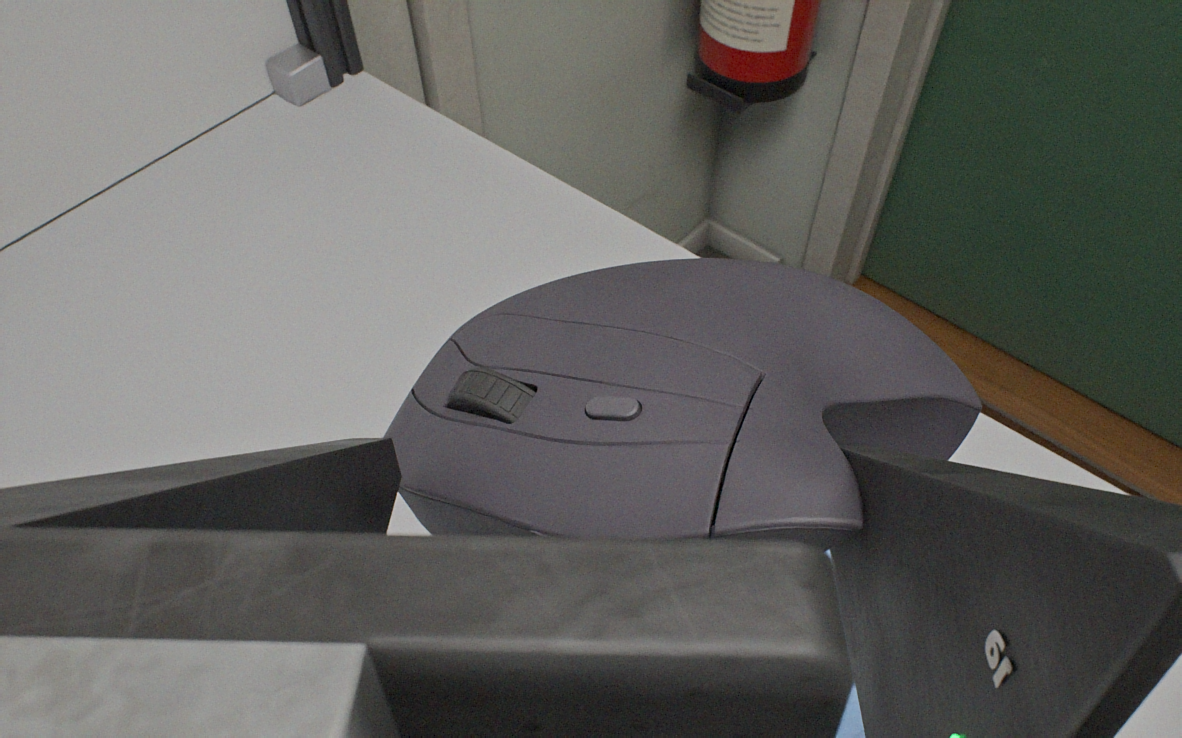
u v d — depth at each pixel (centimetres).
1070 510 7.2
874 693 11.7
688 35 124.1
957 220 139.0
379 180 58.6
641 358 14.8
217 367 49.2
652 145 132.9
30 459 45.6
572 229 55.9
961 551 8.7
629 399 14.0
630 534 12.9
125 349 49.9
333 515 12.2
